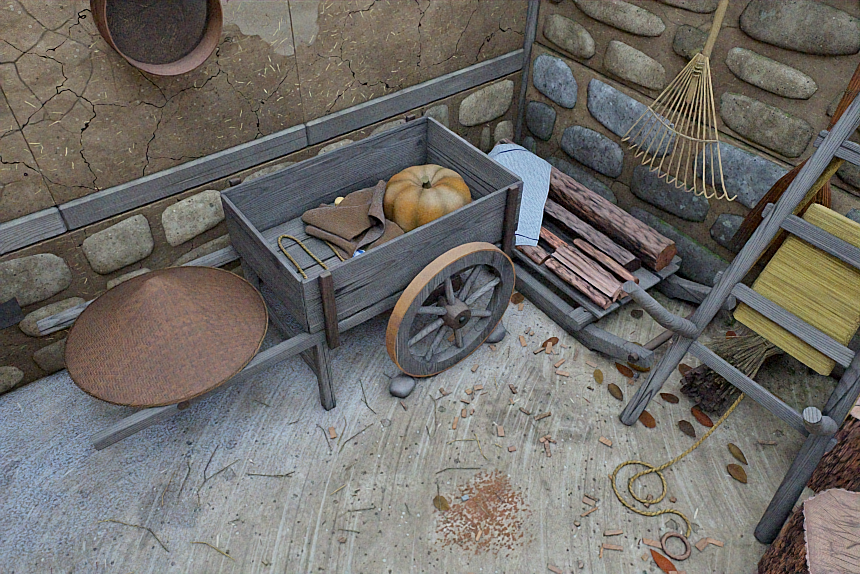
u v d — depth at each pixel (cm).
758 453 208.1
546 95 281.3
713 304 182.1
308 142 239.1
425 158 253.2
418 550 184.4
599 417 216.9
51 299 212.4
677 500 196.2
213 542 185.6
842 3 183.0
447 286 204.4
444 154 242.2
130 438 209.6
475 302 254.6
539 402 220.9
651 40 234.0
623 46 243.2
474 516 191.7
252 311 194.9
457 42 256.8
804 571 152.2
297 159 239.7
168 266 231.8
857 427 179.4
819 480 196.2
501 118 295.1
